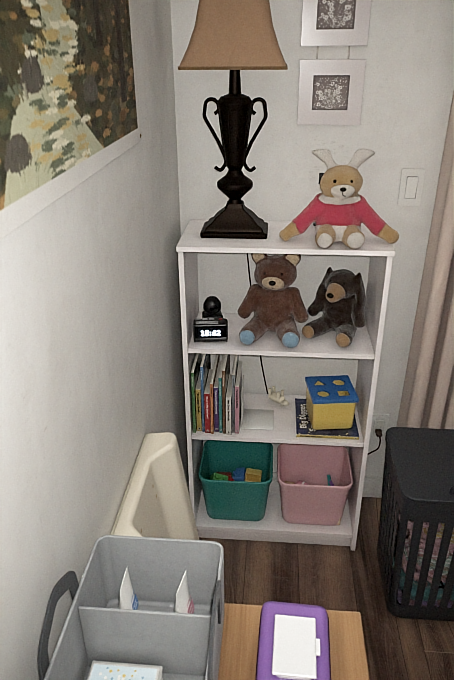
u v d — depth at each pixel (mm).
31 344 768
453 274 1803
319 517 2119
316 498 2067
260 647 923
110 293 1132
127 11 1174
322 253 1624
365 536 2194
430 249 1811
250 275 1996
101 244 1063
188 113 1773
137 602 981
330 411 1924
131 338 1312
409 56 1654
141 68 1325
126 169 1222
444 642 1806
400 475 1709
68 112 864
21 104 706
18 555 749
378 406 2194
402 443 1845
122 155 1187
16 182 700
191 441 1966
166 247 1699
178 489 1463
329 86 1700
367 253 1614
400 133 1749
